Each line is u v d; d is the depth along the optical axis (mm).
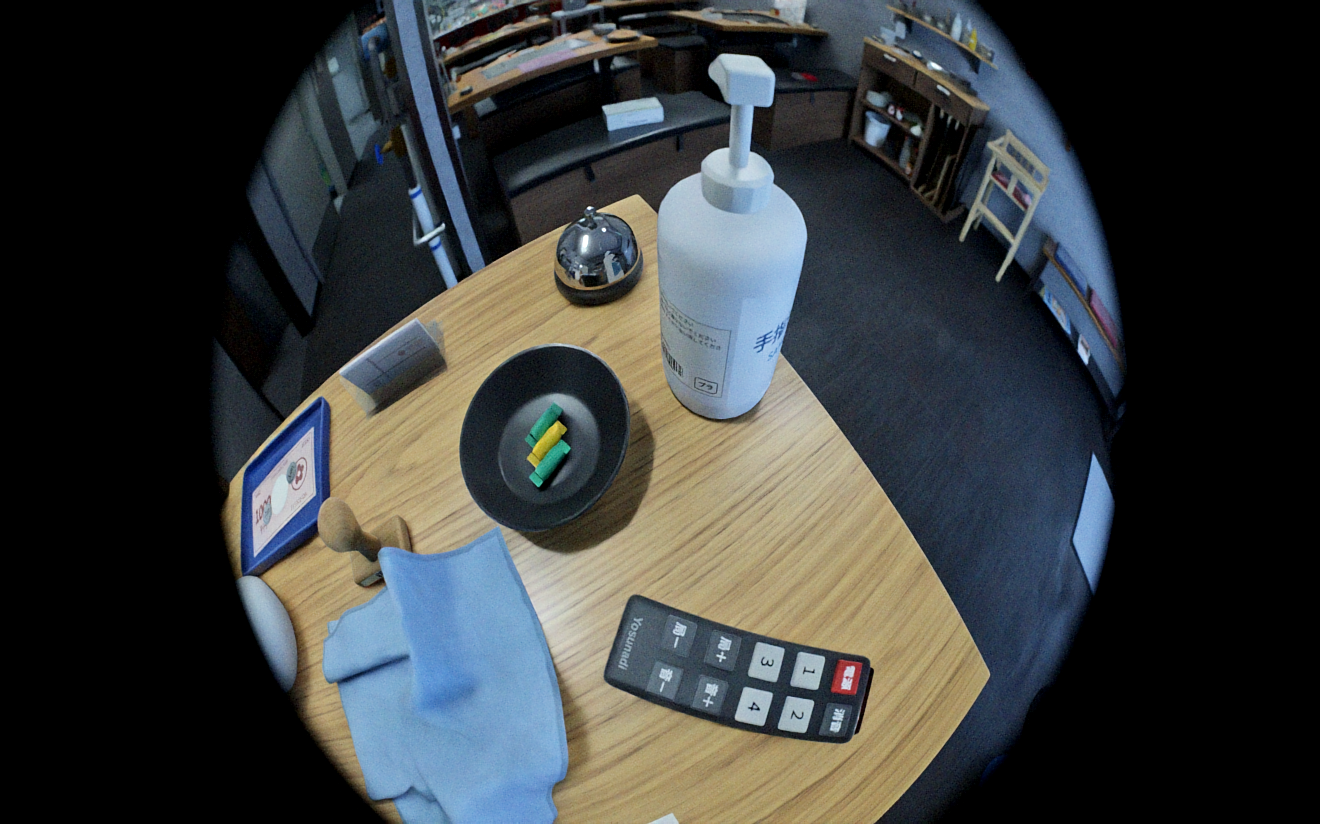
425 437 275
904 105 2088
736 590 222
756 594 220
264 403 990
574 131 1559
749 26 2015
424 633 164
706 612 216
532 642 205
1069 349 1489
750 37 2239
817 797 149
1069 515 992
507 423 267
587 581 226
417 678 143
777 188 200
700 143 1676
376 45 624
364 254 1975
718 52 2663
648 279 350
